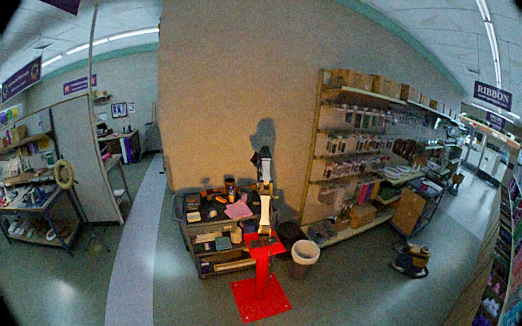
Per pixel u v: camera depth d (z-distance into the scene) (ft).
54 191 4.211
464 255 5.561
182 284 5.396
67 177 4.196
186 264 6.257
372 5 4.844
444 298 3.920
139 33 7.914
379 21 5.390
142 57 12.140
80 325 2.182
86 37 5.488
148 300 4.412
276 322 4.496
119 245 6.222
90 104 4.898
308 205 7.744
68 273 3.720
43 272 2.806
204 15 3.780
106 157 6.977
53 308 1.871
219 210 5.199
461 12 2.055
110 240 6.297
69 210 5.785
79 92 10.494
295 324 4.423
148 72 12.985
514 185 5.482
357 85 5.078
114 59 11.004
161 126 4.716
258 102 5.450
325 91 5.804
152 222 8.057
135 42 10.317
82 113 4.796
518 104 3.876
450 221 8.439
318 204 7.952
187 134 5.102
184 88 4.531
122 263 5.445
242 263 6.130
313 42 5.126
